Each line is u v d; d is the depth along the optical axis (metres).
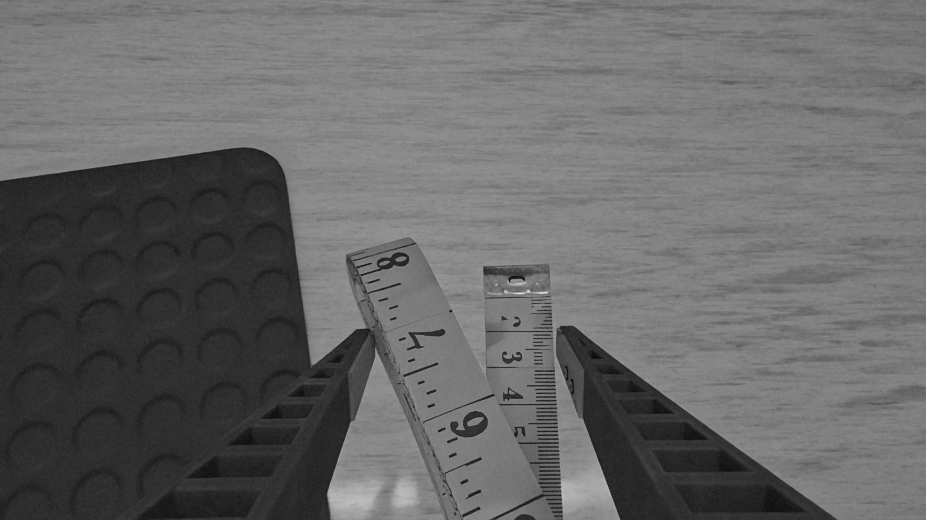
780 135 0.386
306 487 0.097
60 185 0.335
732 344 0.325
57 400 0.288
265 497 0.082
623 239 0.348
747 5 0.433
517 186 0.358
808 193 0.369
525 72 0.396
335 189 0.350
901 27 0.432
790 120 0.392
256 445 0.098
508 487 0.133
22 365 0.294
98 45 0.383
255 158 0.350
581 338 0.152
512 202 0.353
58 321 0.304
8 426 0.282
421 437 0.147
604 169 0.367
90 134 0.355
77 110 0.362
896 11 0.439
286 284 0.319
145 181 0.340
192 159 0.348
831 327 0.332
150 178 0.341
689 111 0.390
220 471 0.096
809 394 0.316
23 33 0.383
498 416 0.142
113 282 0.314
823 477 0.298
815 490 0.296
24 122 0.356
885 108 0.400
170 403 0.290
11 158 0.345
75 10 0.393
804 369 0.321
